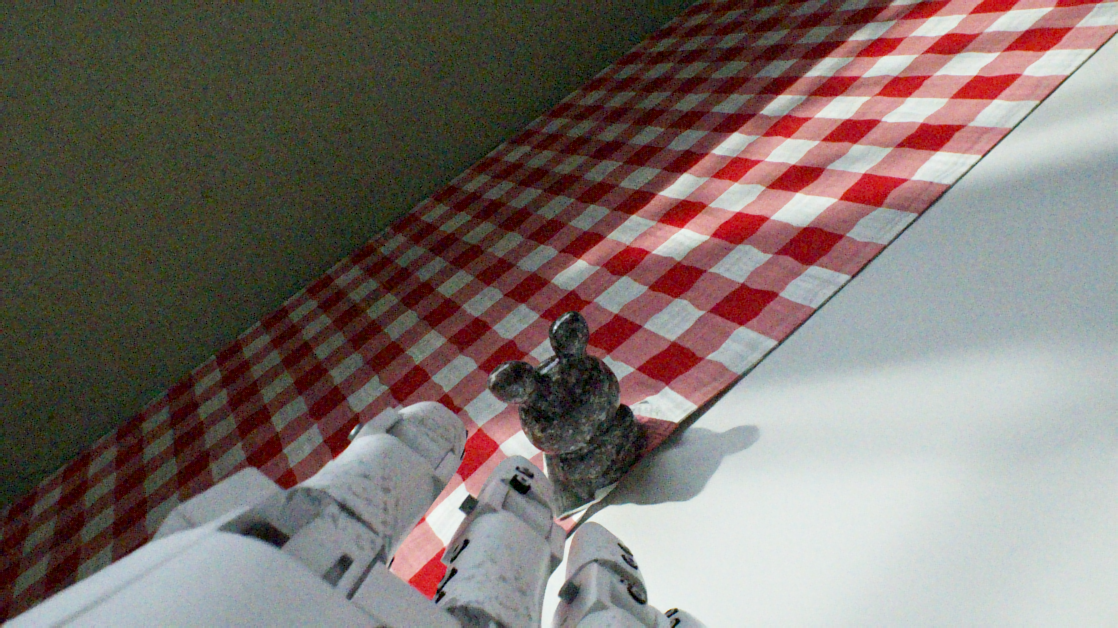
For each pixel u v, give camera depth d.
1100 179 0.252
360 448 0.089
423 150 0.578
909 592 0.176
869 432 0.216
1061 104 0.294
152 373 0.525
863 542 0.191
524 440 0.286
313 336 0.470
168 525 0.050
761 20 0.531
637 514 0.234
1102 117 0.276
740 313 0.285
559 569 0.231
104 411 0.516
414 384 0.362
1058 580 0.163
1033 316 0.221
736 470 0.229
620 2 0.629
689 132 0.439
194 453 0.419
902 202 0.291
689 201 0.373
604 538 0.125
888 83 0.370
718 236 0.335
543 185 0.484
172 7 0.466
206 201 0.509
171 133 0.486
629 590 0.106
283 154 0.526
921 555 0.182
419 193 0.587
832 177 0.328
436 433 0.114
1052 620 0.158
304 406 0.400
